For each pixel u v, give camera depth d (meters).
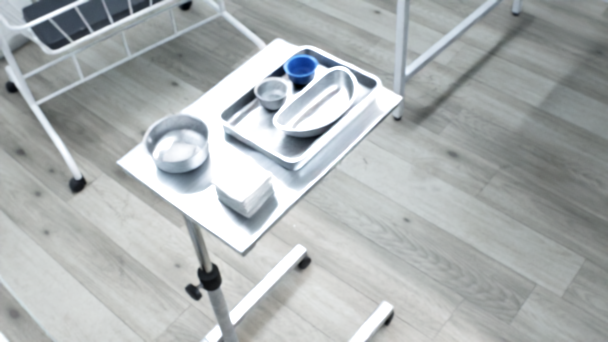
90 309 2.109
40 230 2.339
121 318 2.080
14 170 2.547
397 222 2.260
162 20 3.142
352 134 1.264
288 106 1.271
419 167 2.418
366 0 3.137
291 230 2.268
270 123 1.297
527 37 2.879
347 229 2.255
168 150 1.267
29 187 2.481
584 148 2.426
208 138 1.209
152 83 2.836
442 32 2.937
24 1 2.928
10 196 2.457
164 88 2.808
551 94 2.629
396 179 2.388
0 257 2.269
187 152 1.244
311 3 3.150
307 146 1.249
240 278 2.153
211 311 2.078
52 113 2.753
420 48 2.872
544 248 2.148
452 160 2.430
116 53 2.996
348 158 2.471
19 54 3.050
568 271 2.083
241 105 1.319
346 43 2.928
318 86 1.321
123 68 2.919
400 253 2.176
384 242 2.209
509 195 2.304
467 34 2.917
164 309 2.093
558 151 2.424
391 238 2.218
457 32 2.589
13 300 2.148
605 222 2.198
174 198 1.188
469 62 2.790
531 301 2.022
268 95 1.346
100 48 3.030
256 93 1.302
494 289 2.061
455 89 2.683
